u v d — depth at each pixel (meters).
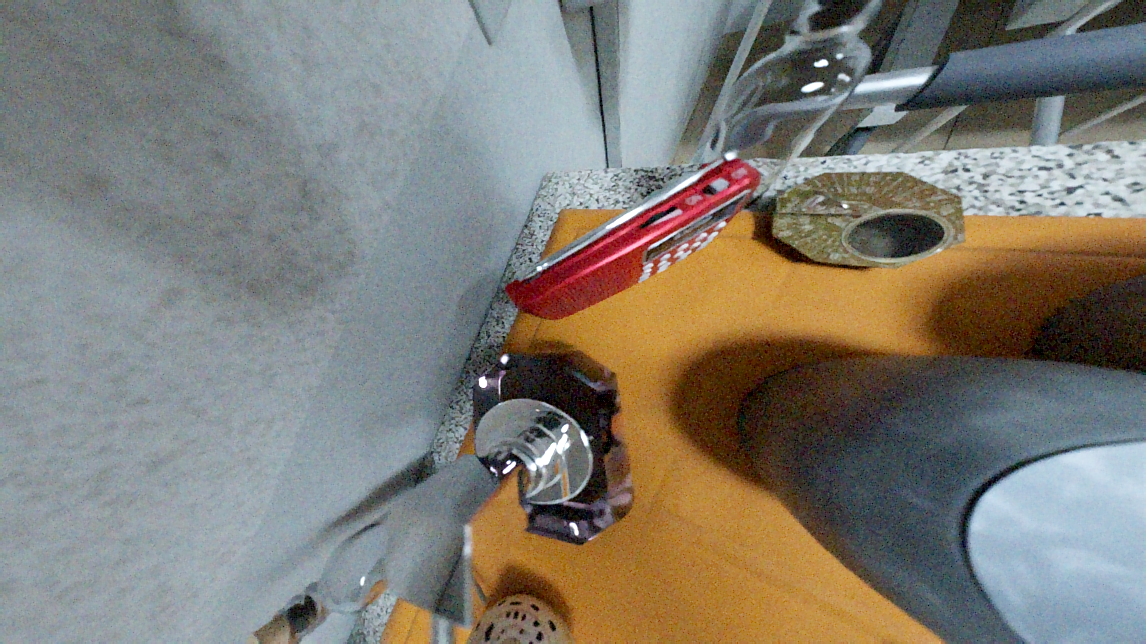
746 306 0.130
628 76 0.282
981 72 0.146
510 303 0.191
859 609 0.099
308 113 0.075
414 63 0.094
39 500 0.060
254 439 0.094
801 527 0.109
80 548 0.068
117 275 0.058
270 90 0.067
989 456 0.050
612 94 0.231
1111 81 0.135
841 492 0.064
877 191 0.111
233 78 0.061
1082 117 0.643
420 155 0.109
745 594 0.113
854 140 0.690
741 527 0.117
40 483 0.059
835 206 0.115
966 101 0.158
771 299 0.127
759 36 0.919
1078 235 0.094
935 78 0.153
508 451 0.083
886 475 0.059
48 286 0.052
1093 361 0.079
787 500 0.081
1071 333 0.085
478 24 0.110
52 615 0.068
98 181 0.052
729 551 0.117
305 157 0.078
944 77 0.152
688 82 0.654
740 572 0.115
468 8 0.104
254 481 0.099
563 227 0.181
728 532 0.118
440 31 0.098
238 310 0.077
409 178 0.108
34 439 0.056
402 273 0.123
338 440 0.126
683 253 0.127
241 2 0.059
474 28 0.109
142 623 0.085
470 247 0.158
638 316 0.150
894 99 0.168
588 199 0.180
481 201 0.152
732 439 0.124
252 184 0.070
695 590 0.120
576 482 0.092
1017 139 0.679
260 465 0.099
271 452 0.101
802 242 0.118
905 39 0.617
